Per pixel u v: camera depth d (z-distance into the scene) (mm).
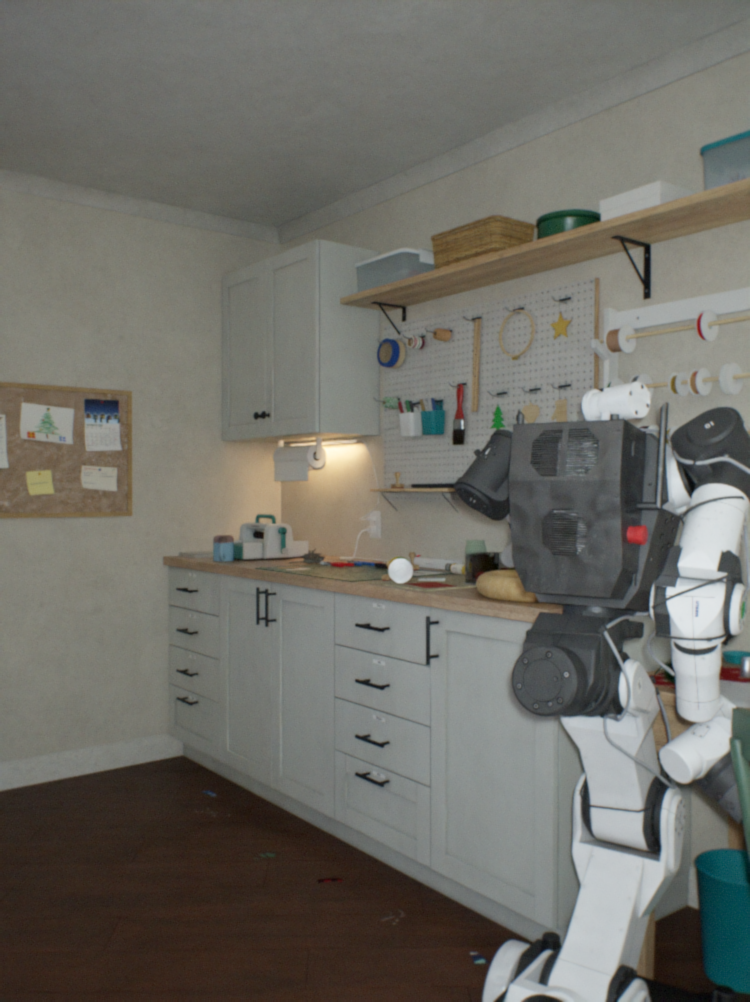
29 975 2189
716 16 2346
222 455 4129
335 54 2552
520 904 2293
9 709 3565
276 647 3230
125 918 2481
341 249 3568
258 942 2350
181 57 2571
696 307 2519
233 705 3506
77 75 2683
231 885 2689
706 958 2185
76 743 3732
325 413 3532
